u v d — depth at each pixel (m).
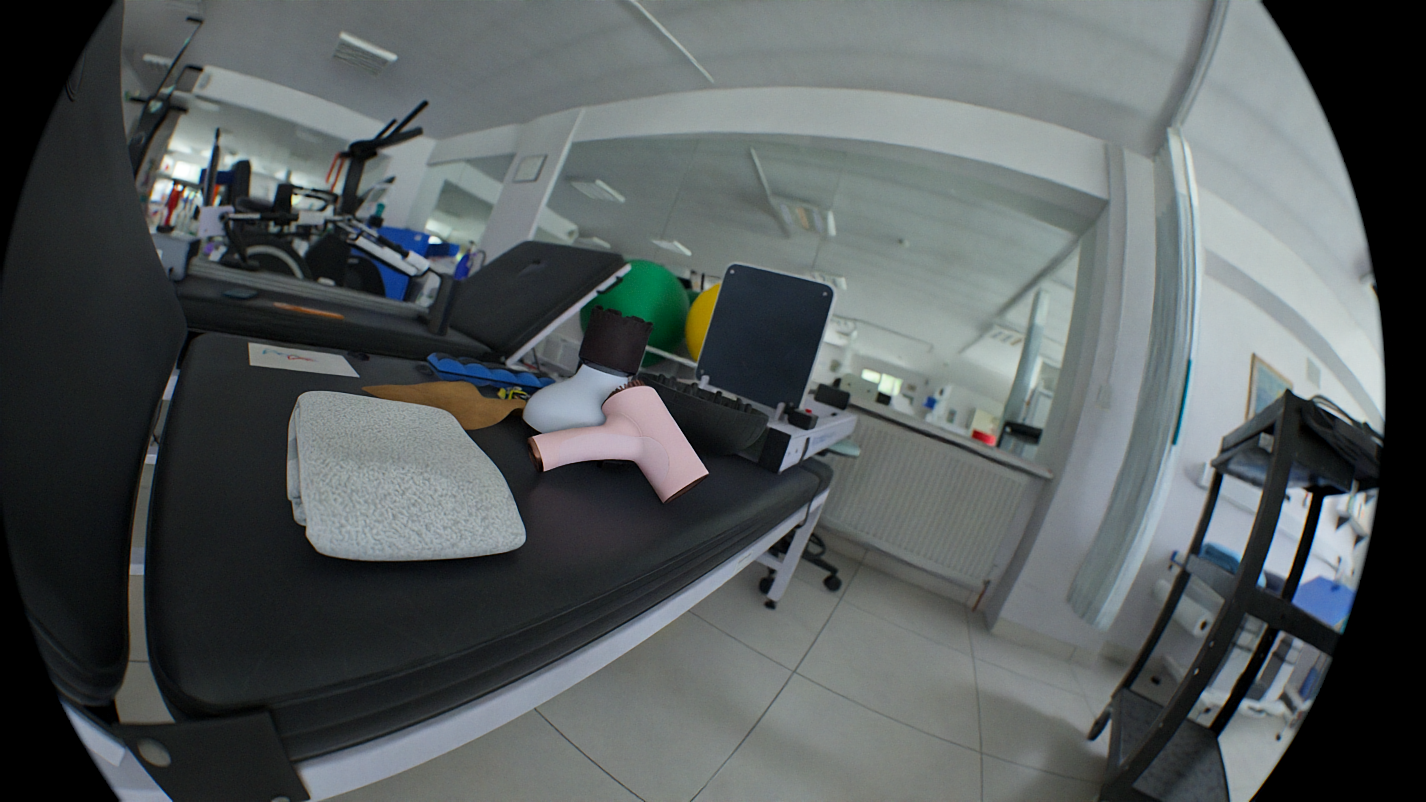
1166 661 0.835
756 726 0.737
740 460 0.893
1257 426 0.328
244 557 0.138
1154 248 1.077
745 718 0.757
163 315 0.234
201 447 0.182
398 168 4.444
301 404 0.259
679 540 0.424
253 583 0.128
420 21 1.882
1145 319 1.128
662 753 0.609
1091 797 0.372
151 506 0.111
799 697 0.864
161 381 0.192
